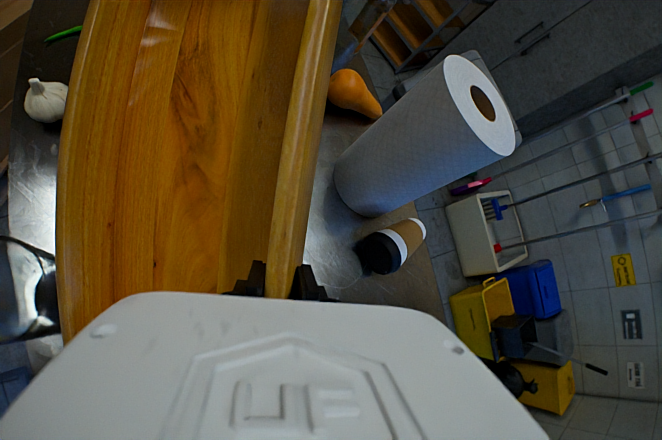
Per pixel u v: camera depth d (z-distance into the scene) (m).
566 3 0.853
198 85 0.150
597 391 1.415
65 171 0.121
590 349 1.453
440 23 1.436
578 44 0.886
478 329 1.462
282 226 0.118
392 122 0.296
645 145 0.905
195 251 0.166
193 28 0.144
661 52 0.666
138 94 0.153
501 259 1.826
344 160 0.397
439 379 0.051
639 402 1.156
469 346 1.544
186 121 0.154
